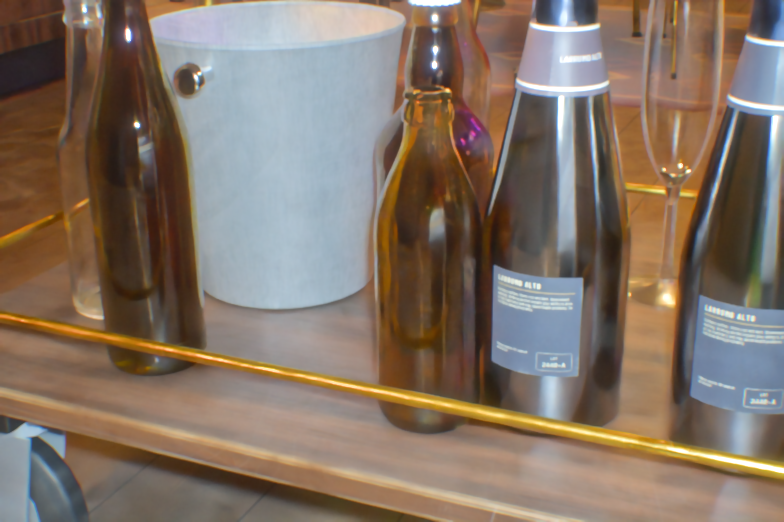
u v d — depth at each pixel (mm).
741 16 3116
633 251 945
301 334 803
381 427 680
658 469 632
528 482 622
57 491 800
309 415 695
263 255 819
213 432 677
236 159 785
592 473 629
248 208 802
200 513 932
